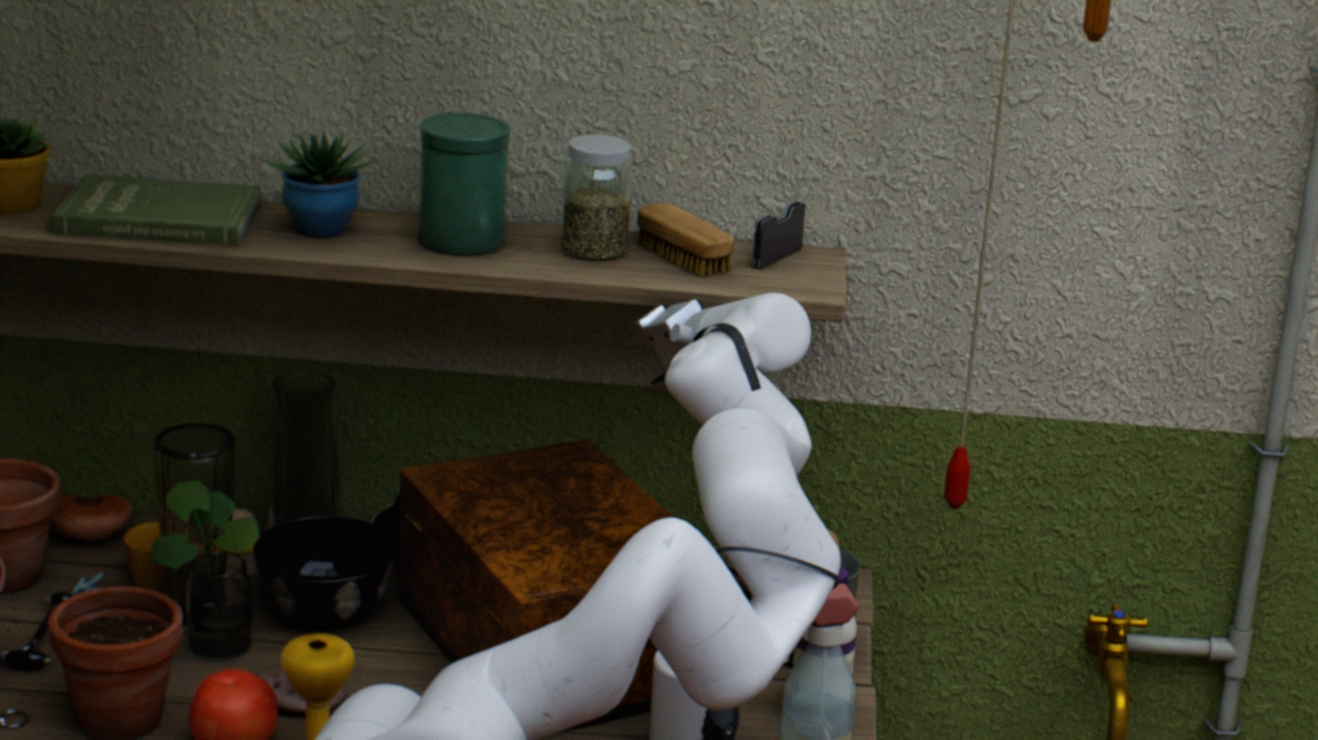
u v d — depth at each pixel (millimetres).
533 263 2509
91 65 2551
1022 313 2705
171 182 2564
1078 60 2604
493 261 2502
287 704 2352
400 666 2473
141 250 2438
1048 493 2787
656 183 2630
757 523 2025
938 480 2774
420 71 2572
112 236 2448
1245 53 2610
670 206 2600
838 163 2632
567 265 2514
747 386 2275
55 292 2640
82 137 2579
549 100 2591
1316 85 2627
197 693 2260
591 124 2603
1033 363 2728
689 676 1978
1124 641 2802
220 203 2520
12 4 2523
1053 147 2638
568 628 1929
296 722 2350
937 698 2876
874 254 2672
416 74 2573
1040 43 2595
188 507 2361
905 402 2737
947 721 2888
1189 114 2632
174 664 2425
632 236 2617
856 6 2571
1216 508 2804
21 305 2644
